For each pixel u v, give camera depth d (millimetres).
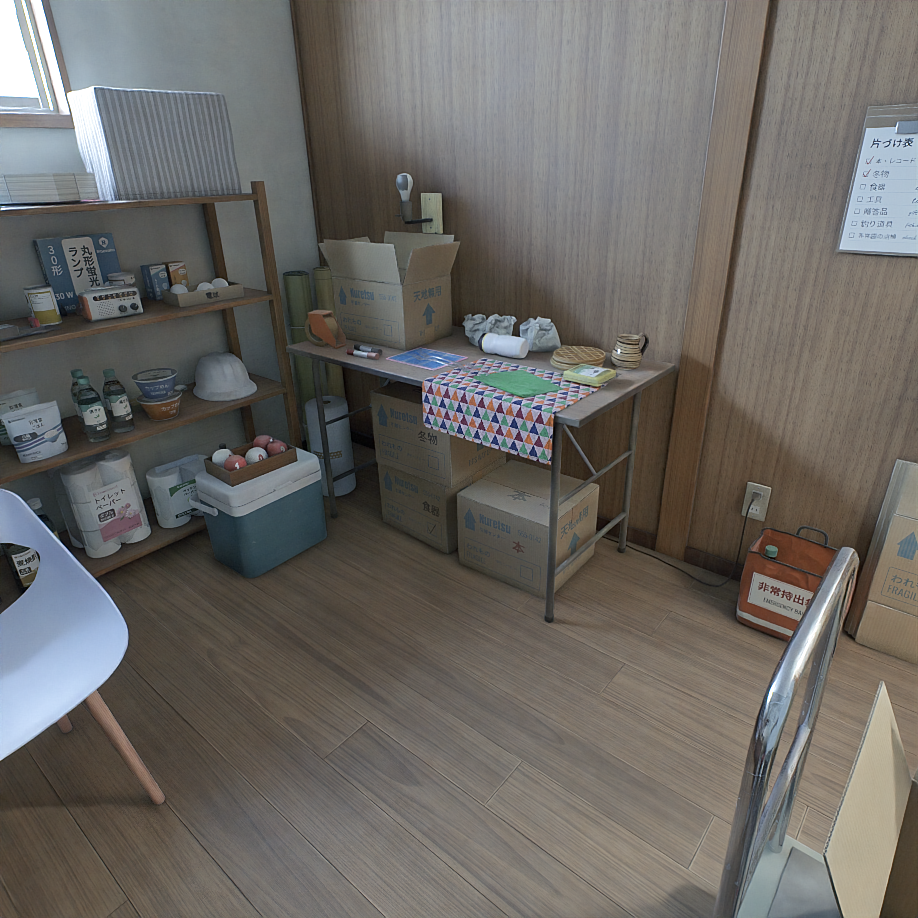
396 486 2548
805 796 1501
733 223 1868
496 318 2363
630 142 1994
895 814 893
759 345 1954
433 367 2132
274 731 1713
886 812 869
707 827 1438
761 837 896
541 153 2200
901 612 1864
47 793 1559
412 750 1647
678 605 2151
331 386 3193
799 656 693
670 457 2266
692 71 1814
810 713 1052
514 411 1800
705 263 1958
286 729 1718
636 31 1873
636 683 1837
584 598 2198
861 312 1751
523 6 2064
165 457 2787
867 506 1913
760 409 2019
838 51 1590
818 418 1917
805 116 1680
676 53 1825
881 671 1856
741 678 1844
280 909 1302
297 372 3031
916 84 1518
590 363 2048
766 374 1970
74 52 2155
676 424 2207
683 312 2071
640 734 1674
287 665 1939
